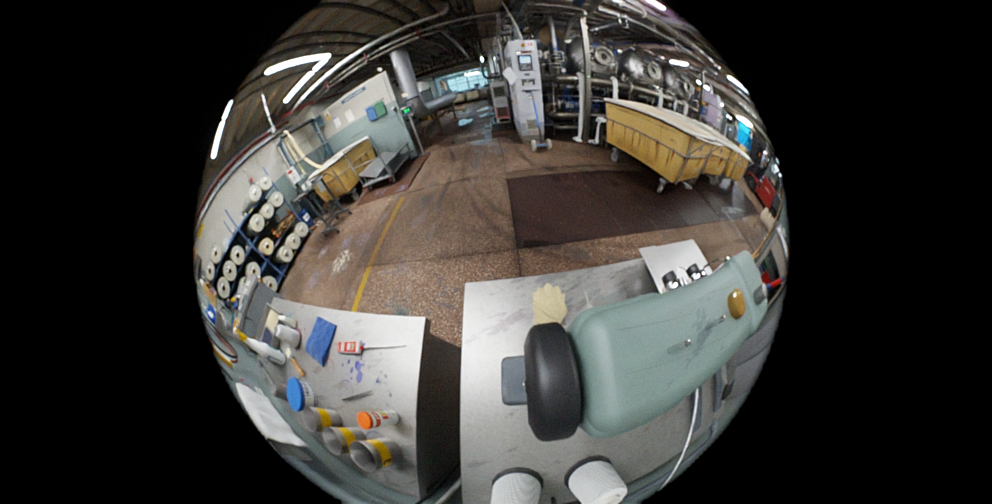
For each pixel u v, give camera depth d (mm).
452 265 1570
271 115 1344
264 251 1509
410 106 2817
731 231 1029
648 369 56
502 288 347
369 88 2426
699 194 1571
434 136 4984
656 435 96
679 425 82
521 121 2899
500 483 99
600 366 69
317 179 1859
